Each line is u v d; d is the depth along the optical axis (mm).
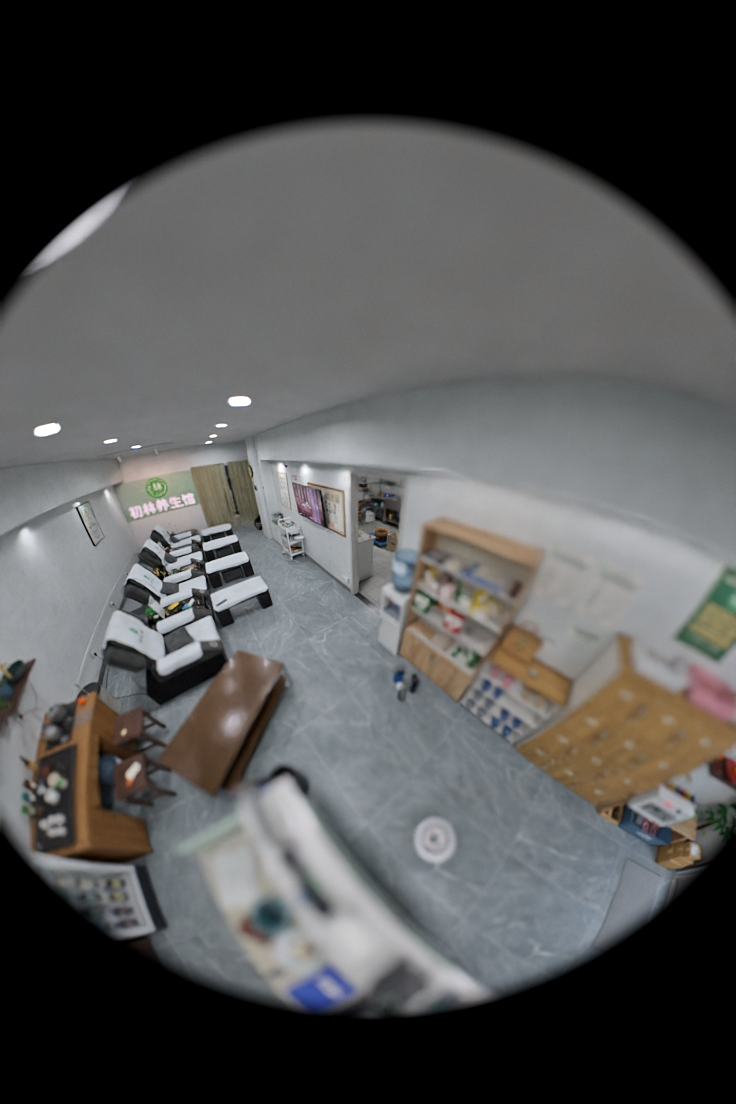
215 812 1024
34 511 1032
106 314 190
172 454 4368
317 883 388
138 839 585
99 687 1348
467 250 200
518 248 161
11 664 560
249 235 156
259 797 572
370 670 2330
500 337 501
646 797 527
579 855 611
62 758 554
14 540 866
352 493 2672
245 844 592
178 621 2192
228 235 143
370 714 1889
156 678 1586
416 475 1809
